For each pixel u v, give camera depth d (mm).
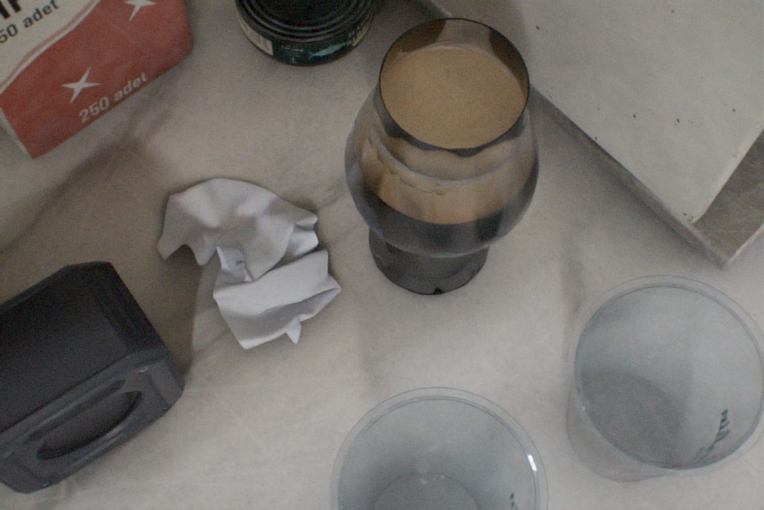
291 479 618
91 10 600
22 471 559
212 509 611
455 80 532
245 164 680
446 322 651
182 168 677
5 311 540
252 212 668
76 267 549
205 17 712
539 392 639
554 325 653
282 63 703
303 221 652
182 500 612
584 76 619
